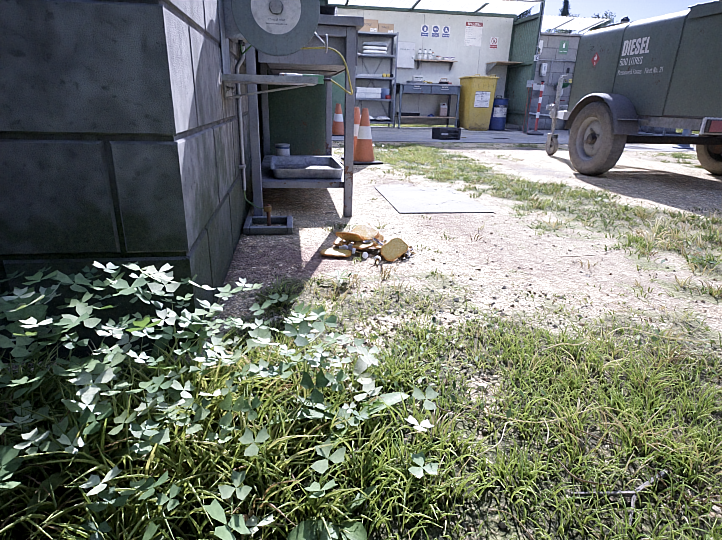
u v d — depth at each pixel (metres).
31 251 0.880
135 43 0.788
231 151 1.648
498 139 7.143
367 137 3.996
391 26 8.792
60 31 0.766
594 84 3.926
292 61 1.971
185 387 0.639
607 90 3.768
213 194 1.240
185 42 0.948
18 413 0.673
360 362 0.919
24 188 0.840
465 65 9.566
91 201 0.865
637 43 3.432
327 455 0.615
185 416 0.651
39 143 0.818
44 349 0.949
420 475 0.636
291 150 3.257
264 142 3.098
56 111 0.805
